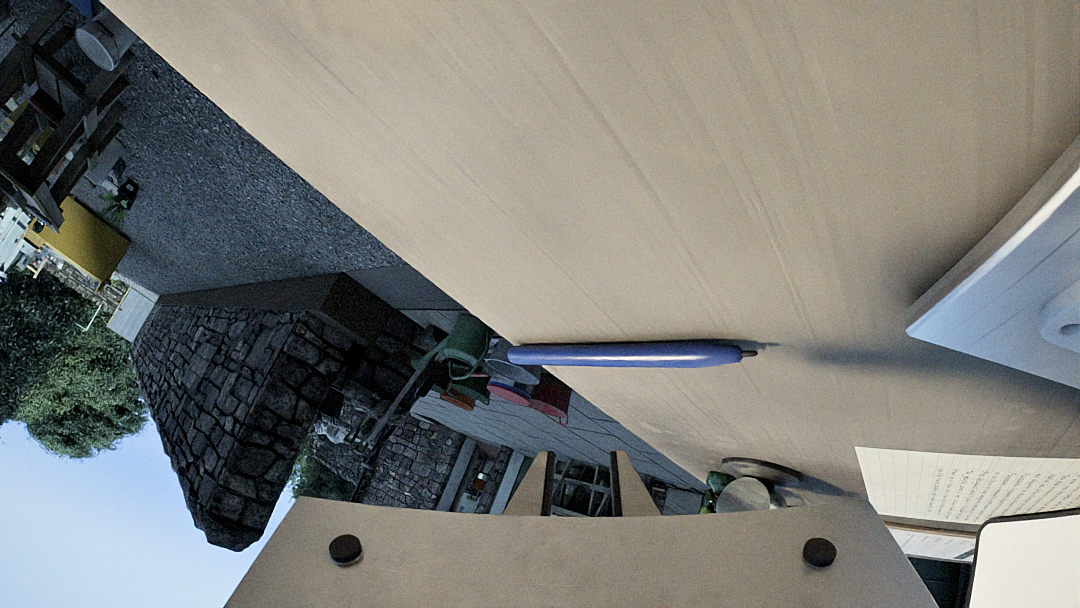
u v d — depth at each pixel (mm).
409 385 3242
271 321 3468
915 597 61
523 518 89
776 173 102
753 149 99
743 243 127
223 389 3388
